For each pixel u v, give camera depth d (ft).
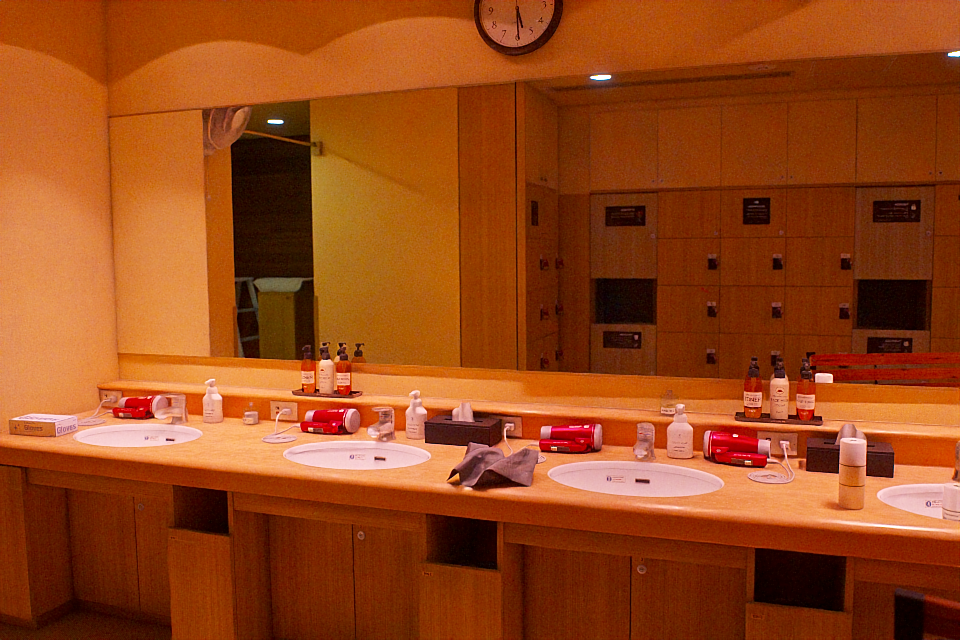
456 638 7.618
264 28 10.469
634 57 8.935
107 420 10.561
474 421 9.207
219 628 8.551
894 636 3.989
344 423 9.646
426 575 7.667
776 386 8.421
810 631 6.536
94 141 11.206
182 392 10.841
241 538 8.593
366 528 8.624
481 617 7.513
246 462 8.418
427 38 9.729
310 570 8.905
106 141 11.413
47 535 9.764
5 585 9.601
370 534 8.613
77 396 11.018
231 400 10.662
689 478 8.027
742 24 8.531
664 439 8.800
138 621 9.919
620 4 8.939
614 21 8.976
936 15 7.911
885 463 7.583
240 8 10.567
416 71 9.810
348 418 9.639
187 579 8.642
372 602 8.673
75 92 10.869
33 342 10.328
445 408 9.567
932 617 3.912
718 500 6.996
